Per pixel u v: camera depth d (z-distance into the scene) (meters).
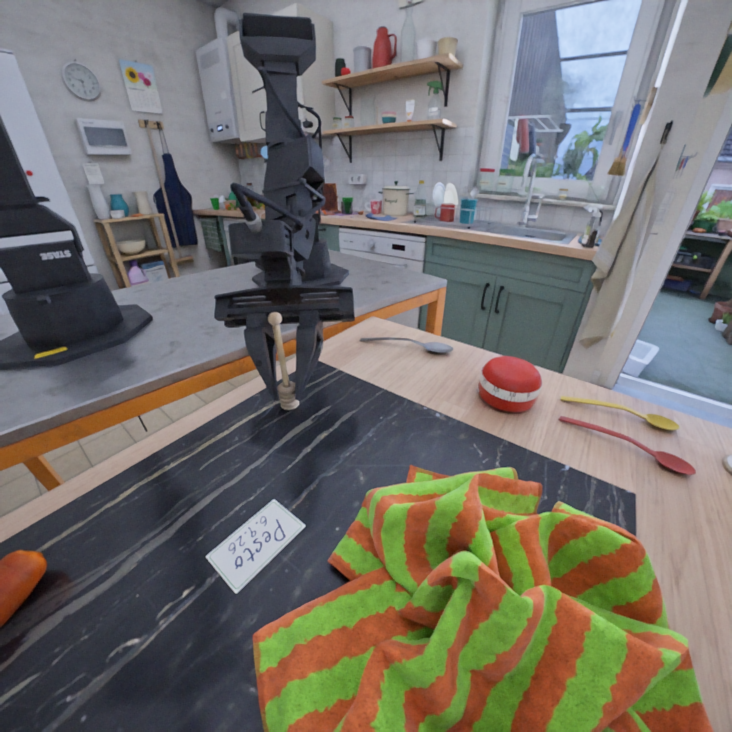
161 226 2.441
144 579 0.181
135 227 2.487
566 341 1.403
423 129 1.869
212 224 2.743
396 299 0.600
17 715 0.124
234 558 0.196
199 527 0.214
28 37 1.645
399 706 0.121
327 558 0.199
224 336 0.441
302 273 0.353
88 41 1.858
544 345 1.482
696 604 0.170
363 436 0.301
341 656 0.145
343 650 0.147
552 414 0.331
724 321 2.679
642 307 1.603
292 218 0.300
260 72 0.361
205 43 2.403
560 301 1.349
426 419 0.323
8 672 0.137
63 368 0.360
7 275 0.360
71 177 2.043
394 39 1.739
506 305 1.515
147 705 0.132
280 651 0.149
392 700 0.122
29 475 1.234
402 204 1.980
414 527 0.179
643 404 0.345
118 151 2.157
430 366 0.416
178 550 0.199
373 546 0.199
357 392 0.363
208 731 0.126
